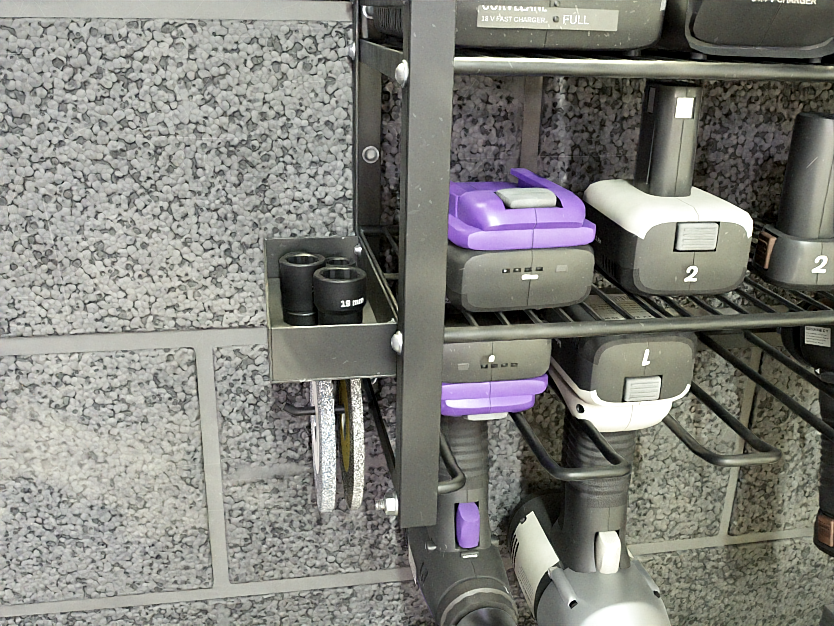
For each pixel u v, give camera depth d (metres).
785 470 0.754
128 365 0.605
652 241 0.444
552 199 0.415
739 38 0.408
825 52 0.417
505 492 0.707
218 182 0.570
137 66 0.534
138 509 0.648
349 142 0.577
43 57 0.522
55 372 0.597
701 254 0.450
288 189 0.581
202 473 0.648
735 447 0.740
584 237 0.425
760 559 0.787
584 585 0.557
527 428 0.508
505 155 0.601
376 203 0.593
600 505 0.559
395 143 0.583
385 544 0.703
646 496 0.737
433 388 0.412
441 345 0.404
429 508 0.436
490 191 0.426
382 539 0.701
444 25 0.351
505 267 0.418
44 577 0.654
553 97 0.594
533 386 0.492
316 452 0.544
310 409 0.539
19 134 0.535
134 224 0.569
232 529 0.671
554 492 0.667
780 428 0.736
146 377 0.611
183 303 0.595
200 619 0.694
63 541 0.645
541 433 0.693
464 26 0.388
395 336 0.408
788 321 0.440
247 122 0.560
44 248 0.564
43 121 0.535
